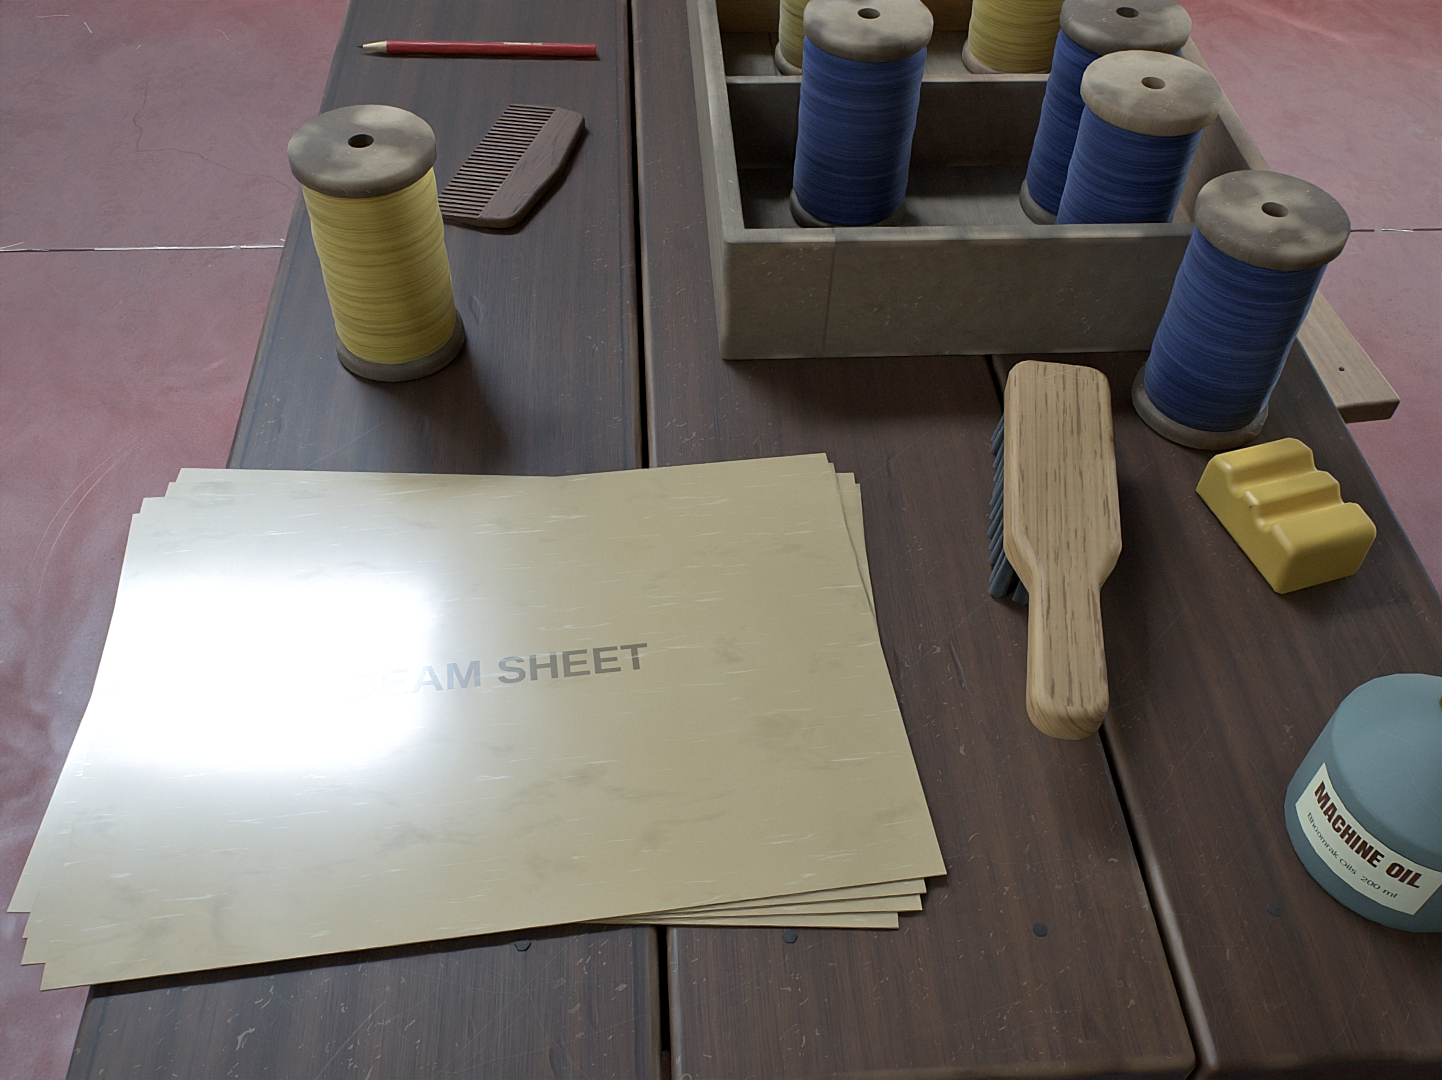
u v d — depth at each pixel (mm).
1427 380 1754
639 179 747
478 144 764
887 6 635
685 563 550
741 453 600
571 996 430
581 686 507
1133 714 510
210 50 2239
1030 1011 431
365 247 570
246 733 489
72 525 1518
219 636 518
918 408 623
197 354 1721
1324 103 2224
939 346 643
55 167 1995
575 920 444
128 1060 413
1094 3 643
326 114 576
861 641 525
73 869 451
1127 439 613
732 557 553
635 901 449
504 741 490
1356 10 2450
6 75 2167
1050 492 524
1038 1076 419
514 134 762
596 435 605
